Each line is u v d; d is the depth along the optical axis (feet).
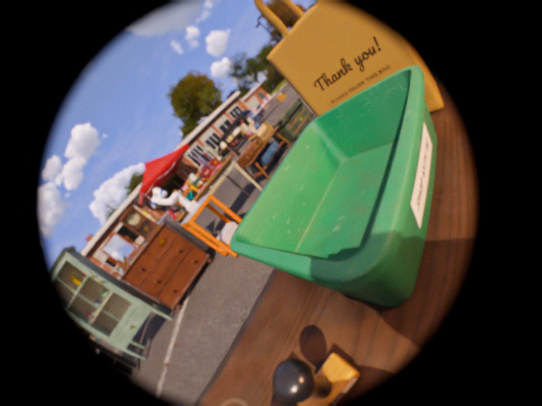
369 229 0.758
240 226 0.906
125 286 7.408
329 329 0.620
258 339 0.810
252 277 5.540
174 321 7.355
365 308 0.580
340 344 0.558
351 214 0.891
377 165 0.972
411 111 0.498
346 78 1.000
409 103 0.530
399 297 0.471
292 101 27.365
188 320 6.572
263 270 5.376
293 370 0.392
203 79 102.173
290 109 11.809
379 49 0.805
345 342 0.551
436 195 0.632
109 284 6.633
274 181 1.019
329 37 0.874
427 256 0.535
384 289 0.431
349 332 0.564
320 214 1.067
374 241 0.342
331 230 0.921
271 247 0.952
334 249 0.829
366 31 0.768
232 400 0.659
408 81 0.719
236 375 0.745
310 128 1.191
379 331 0.502
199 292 7.494
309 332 0.666
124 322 6.678
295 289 0.861
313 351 0.603
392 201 0.367
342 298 0.666
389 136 0.965
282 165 1.059
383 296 0.458
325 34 0.871
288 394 0.359
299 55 1.018
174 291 7.577
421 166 0.552
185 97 98.263
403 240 0.441
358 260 0.341
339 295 0.683
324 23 0.829
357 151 1.159
